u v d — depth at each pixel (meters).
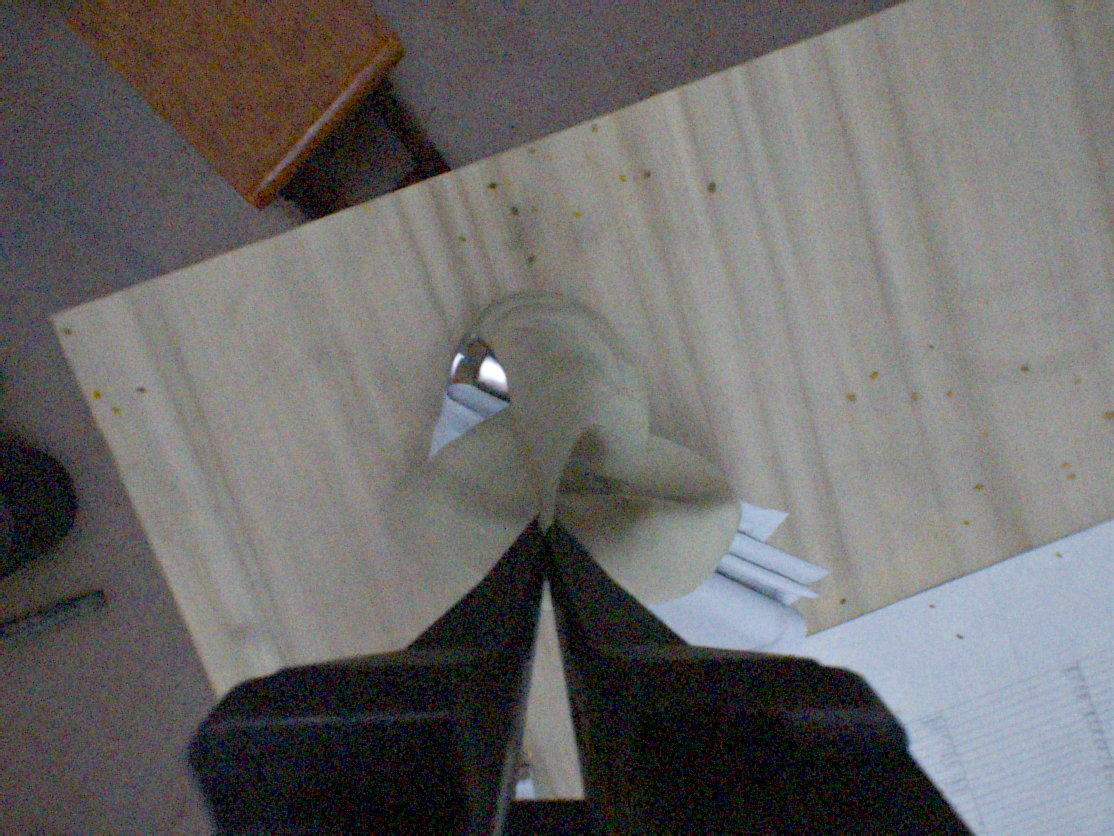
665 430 0.306
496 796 0.064
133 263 1.114
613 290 0.298
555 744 0.326
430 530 0.189
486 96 1.080
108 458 1.156
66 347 0.301
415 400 0.304
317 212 0.852
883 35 0.285
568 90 1.080
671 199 0.293
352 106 0.689
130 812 1.241
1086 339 0.301
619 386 0.194
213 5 0.667
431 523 0.186
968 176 0.292
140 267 1.115
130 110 1.083
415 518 0.200
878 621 0.317
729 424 0.306
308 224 0.295
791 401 0.305
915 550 0.314
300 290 0.298
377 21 0.666
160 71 0.676
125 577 1.183
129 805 1.239
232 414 0.305
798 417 0.306
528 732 0.325
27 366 1.135
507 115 1.084
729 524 0.183
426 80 1.077
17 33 1.068
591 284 0.298
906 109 0.289
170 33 0.669
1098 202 0.294
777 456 0.308
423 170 0.999
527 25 1.067
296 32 0.671
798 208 0.294
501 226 0.294
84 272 1.115
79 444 1.153
